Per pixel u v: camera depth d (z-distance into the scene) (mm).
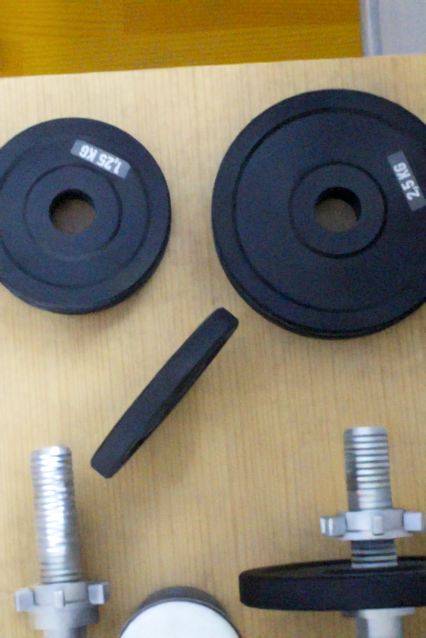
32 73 1633
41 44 1637
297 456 964
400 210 948
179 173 987
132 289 951
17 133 991
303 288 942
